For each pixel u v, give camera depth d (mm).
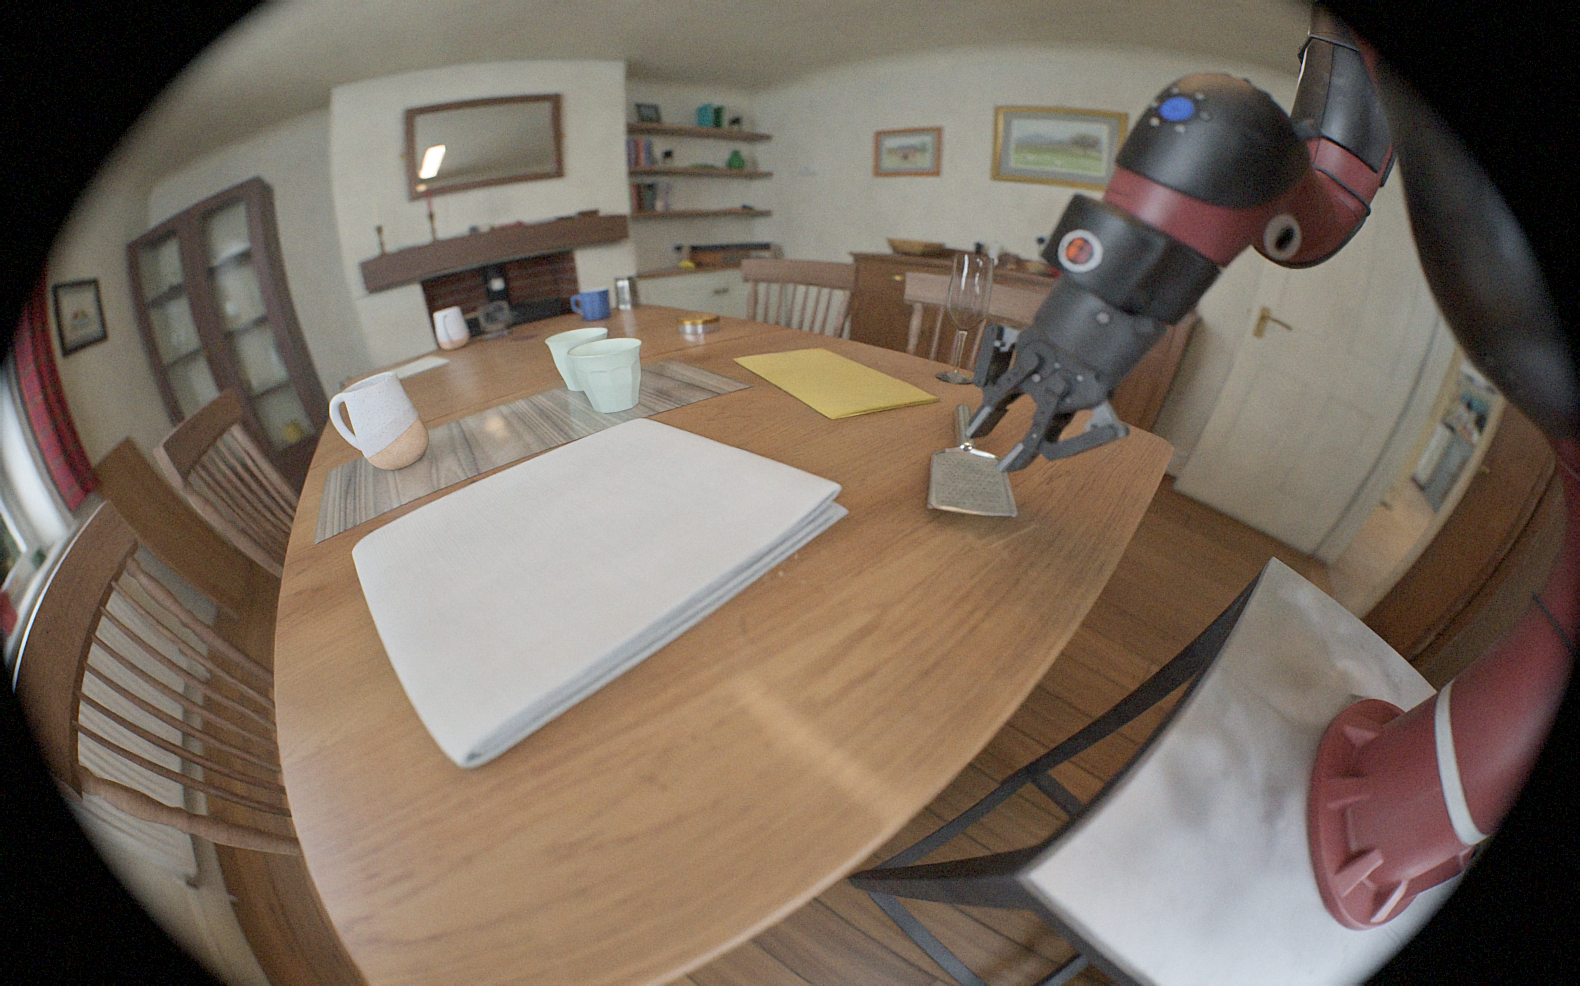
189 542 813
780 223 2776
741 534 310
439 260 1460
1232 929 64
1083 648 1040
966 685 225
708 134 2143
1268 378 1166
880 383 605
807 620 267
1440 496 1545
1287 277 893
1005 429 500
